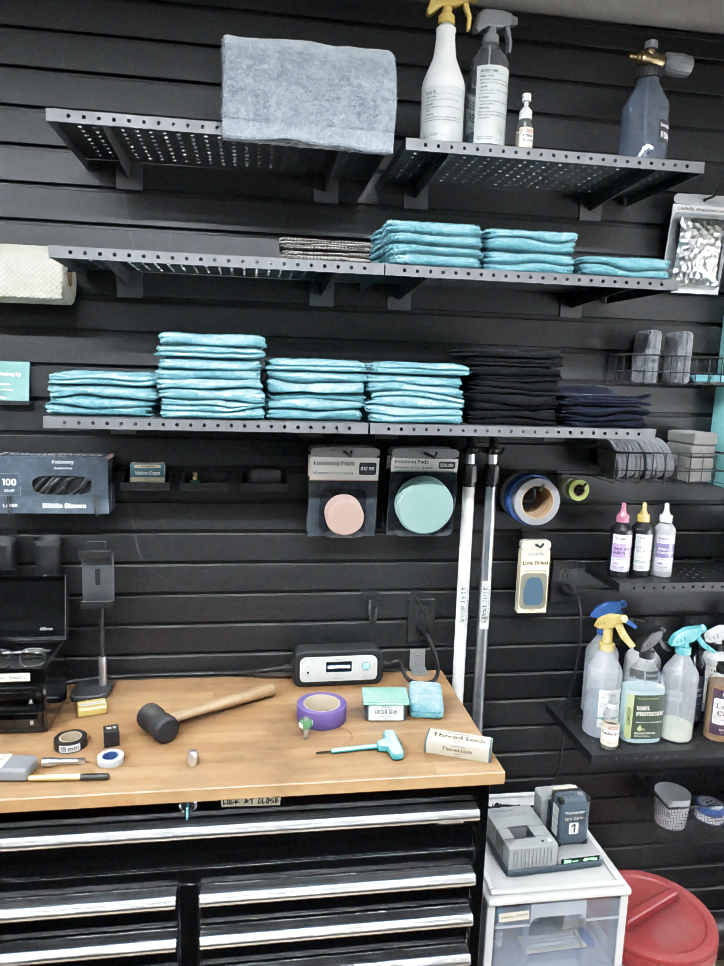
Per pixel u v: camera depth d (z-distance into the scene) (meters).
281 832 1.306
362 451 1.597
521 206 1.667
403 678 1.746
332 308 1.655
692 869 2.044
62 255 1.261
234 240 1.585
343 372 1.408
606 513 1.825
